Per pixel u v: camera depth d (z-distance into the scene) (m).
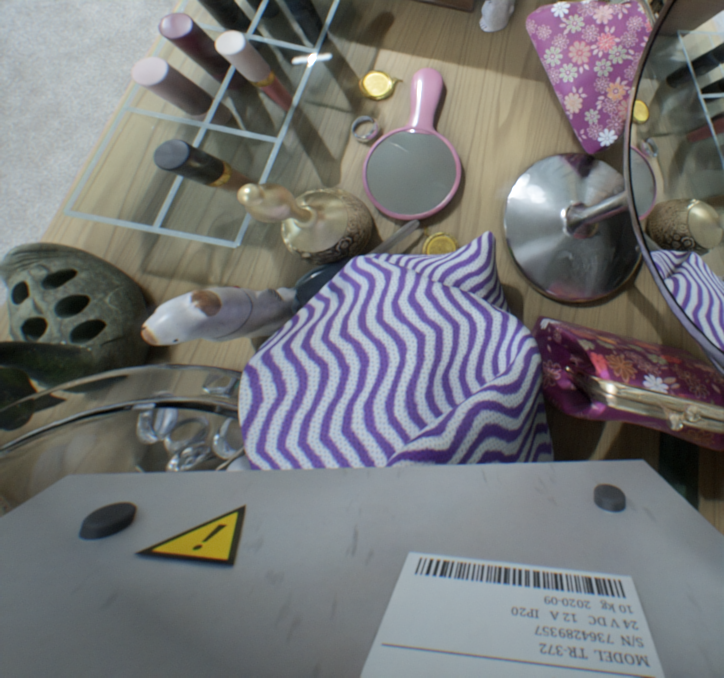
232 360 0.261
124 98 0.303
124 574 0.052
